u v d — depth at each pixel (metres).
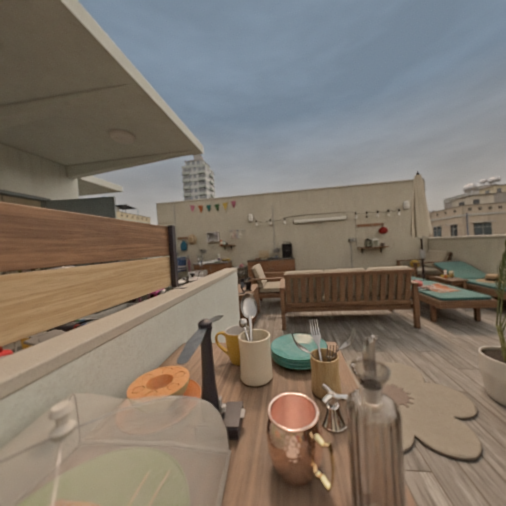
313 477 0.347
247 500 0.331
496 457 1.118
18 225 0.490
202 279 1.344
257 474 0.368
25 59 1.711
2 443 0.342
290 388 0.581
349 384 0.582
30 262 0.508
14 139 2.827
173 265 1.101
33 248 0.516
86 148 3.181
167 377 0.566
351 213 5.679
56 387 0.423
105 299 0.707
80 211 3.362
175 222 6.289
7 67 1.771
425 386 1.647
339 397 0.453
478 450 1.140
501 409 1.415
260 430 0.455
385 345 2.352
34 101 2.149
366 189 5.622
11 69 1.792
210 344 0.467
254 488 0.347
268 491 0.342
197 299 1.088
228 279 1.661
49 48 1.633
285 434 0.340
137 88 2.085
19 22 1.442
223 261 5.768
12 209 0.481
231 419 0.455
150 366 0.703
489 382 1.493
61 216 0.585
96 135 2.854
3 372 0.368
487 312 3.120
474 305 2.649
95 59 1.749
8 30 1.488
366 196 5.625
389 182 5.531
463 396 1.523
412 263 5.158
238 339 0.626
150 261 0.950
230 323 1.642
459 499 0.952
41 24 1.463
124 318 0.633
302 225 5.841
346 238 5.705
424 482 1.025
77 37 1.565
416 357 2.082
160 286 1.012
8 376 0.354
